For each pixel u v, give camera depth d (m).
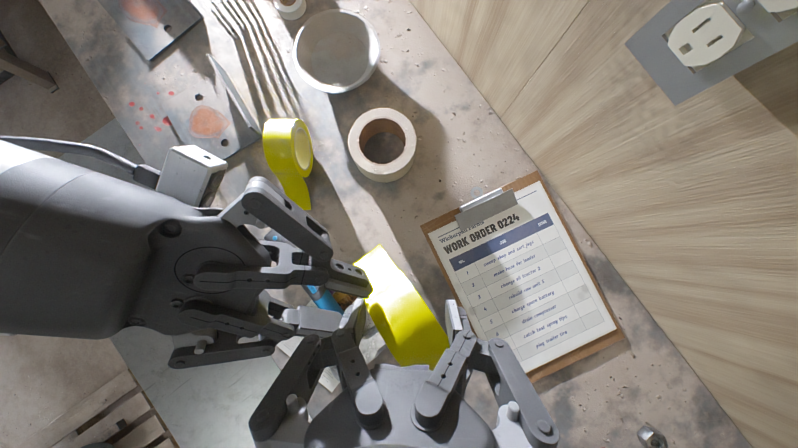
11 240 0.086
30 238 0.088
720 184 0.235
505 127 0.443
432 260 0.431
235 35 0.452
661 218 0.304
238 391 0.573
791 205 0.203
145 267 0.114
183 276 0.130
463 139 0.443
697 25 0.156
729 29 0.147
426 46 0.455
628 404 0.411
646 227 0.329
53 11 0.470
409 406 0.118
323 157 0.445
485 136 0.443
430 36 0.456
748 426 0.387
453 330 0.166
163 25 0.460
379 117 0.398
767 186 0.209
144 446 1.179
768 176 0.205
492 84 0.412
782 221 0.214
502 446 0.107
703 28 0.155
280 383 0.130
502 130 0.443
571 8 0.251
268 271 0.141
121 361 1.317
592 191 0.369
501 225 0.428
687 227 0.284
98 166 0.612
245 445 0.566
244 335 0.156
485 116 0.445
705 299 0.319
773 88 0.176
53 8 0.471
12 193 0.088
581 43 0.263
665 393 0.411
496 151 0.441
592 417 0.411
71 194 0.099
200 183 0.165
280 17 0.463
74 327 0.100
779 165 0.196
